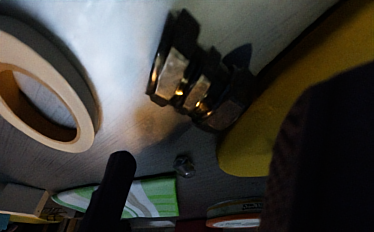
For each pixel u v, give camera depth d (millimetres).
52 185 179
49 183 173
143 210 253
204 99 51
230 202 195
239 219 180
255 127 64
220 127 61
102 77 57
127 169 68
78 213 326
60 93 53
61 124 82
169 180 128
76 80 54
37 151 109
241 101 50
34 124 72
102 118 76
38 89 63
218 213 208
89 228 58
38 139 79
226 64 51
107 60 51
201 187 160
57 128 82
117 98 65
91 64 53
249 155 84
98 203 60
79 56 51
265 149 77
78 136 75
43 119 77
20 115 66
